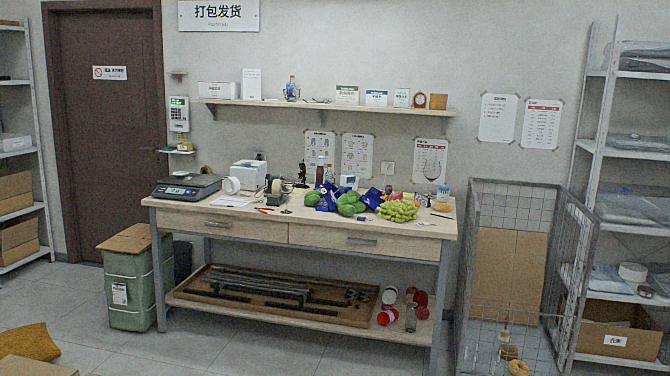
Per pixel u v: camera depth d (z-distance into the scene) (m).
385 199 2.843
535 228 2.957
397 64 2.914
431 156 3.001
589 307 2.938
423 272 3.202
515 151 2.874
